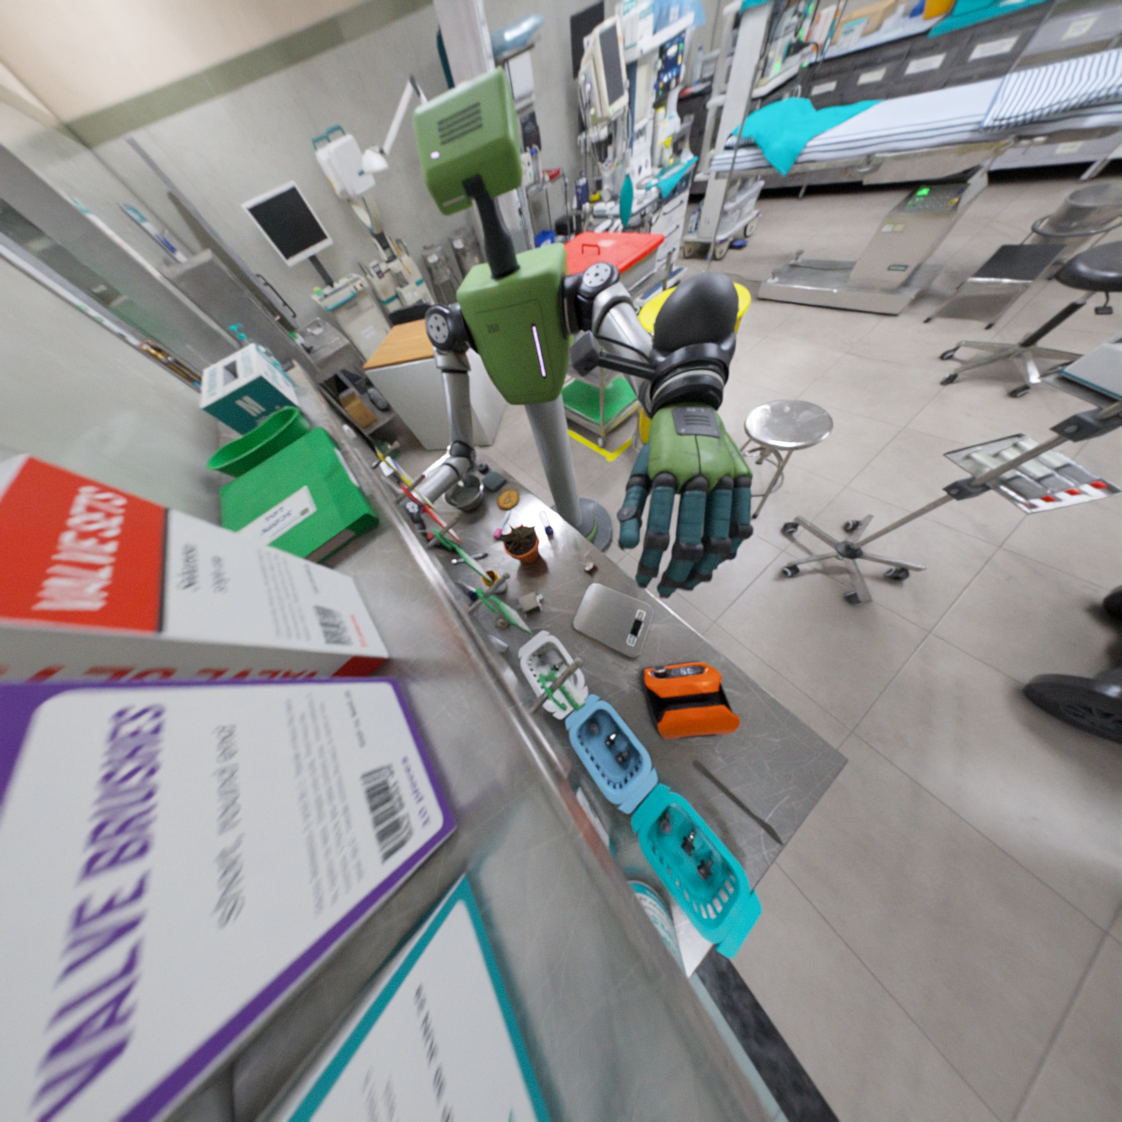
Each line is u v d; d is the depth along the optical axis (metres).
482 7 1.800
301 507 0.358
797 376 1.985
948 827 0.927
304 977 0.092
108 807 0.085
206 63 2.018
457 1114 0.103
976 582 1.205
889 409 1.689
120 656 0.119
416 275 3.095
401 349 1.971
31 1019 0.061
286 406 0.524
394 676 0.238
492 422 2.445
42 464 0.142
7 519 0.115
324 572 0.268
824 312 2.233
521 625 0.343
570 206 3.900
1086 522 1.220
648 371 0.240
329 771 0.140
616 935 0.143
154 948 0.076
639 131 2.031
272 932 0.093
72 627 0.105
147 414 0.470
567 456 1.145
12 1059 0.058
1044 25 2.013
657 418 0.226
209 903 0.087
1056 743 0.959
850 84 2.611
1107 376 0.648
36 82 1.777
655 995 0.133
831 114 1.910
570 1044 0.132
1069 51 2.008
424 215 3.076
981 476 0.829
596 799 0.519
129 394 0.471
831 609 1.274
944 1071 0.756
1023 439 0.859
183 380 0.646
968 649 1.112
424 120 0.446
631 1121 0.120
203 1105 0.145
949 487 0.889
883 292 2.008
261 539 0.345
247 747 0.121
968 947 0.825
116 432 0.393
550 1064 0.131
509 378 0.792
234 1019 0.078
